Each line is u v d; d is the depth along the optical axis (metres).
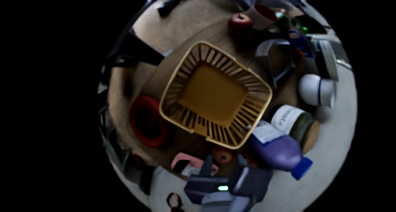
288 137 0.165
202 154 0.264
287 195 0.133
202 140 0.254
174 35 0.769
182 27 0.764
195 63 0.210
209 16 0.801
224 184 0.102
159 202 0.241
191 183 0.097
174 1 0.400
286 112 0.232
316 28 0.514
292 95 0.306
